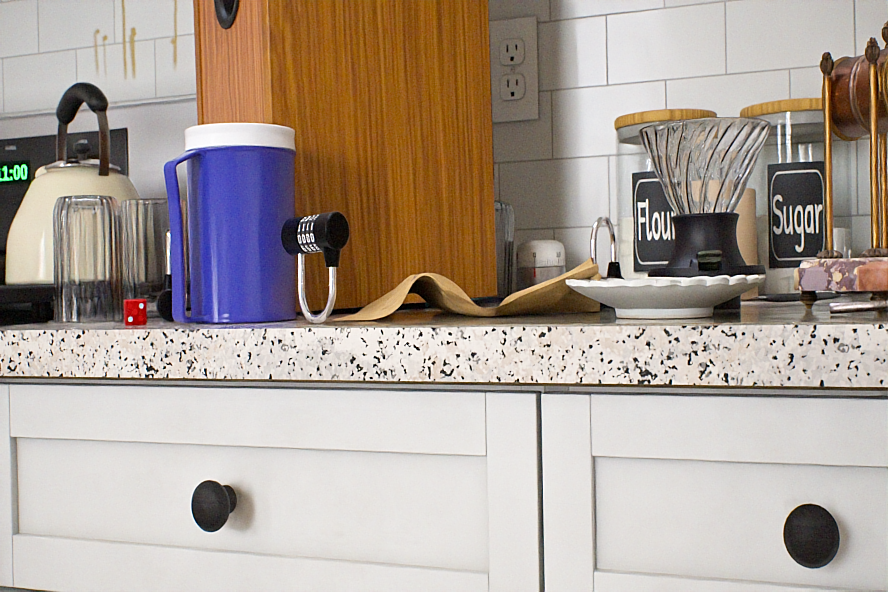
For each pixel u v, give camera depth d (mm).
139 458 846
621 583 698
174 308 845
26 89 1627
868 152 1192
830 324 626
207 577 815
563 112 1320
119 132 1478
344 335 739
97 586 854
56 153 1380
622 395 697
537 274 1220
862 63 770
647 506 699
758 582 670
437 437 744
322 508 787
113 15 1566
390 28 1025
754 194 1066
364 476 774
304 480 792
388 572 760
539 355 687
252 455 808
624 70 1291
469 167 1082
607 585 702
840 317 679
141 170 1469
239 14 1008
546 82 1327
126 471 851
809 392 672
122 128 1477
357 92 1003
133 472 849
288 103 959
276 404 791
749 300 1051
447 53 1066
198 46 1101
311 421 781
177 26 1526
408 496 762
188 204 875
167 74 1533
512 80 1336
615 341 669
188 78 1520
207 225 853
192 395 818
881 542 647
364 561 774
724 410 673
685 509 690
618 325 677
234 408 805
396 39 1029
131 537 850
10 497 885
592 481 707
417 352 719
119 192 1300
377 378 730
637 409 693
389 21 1024
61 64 1602
